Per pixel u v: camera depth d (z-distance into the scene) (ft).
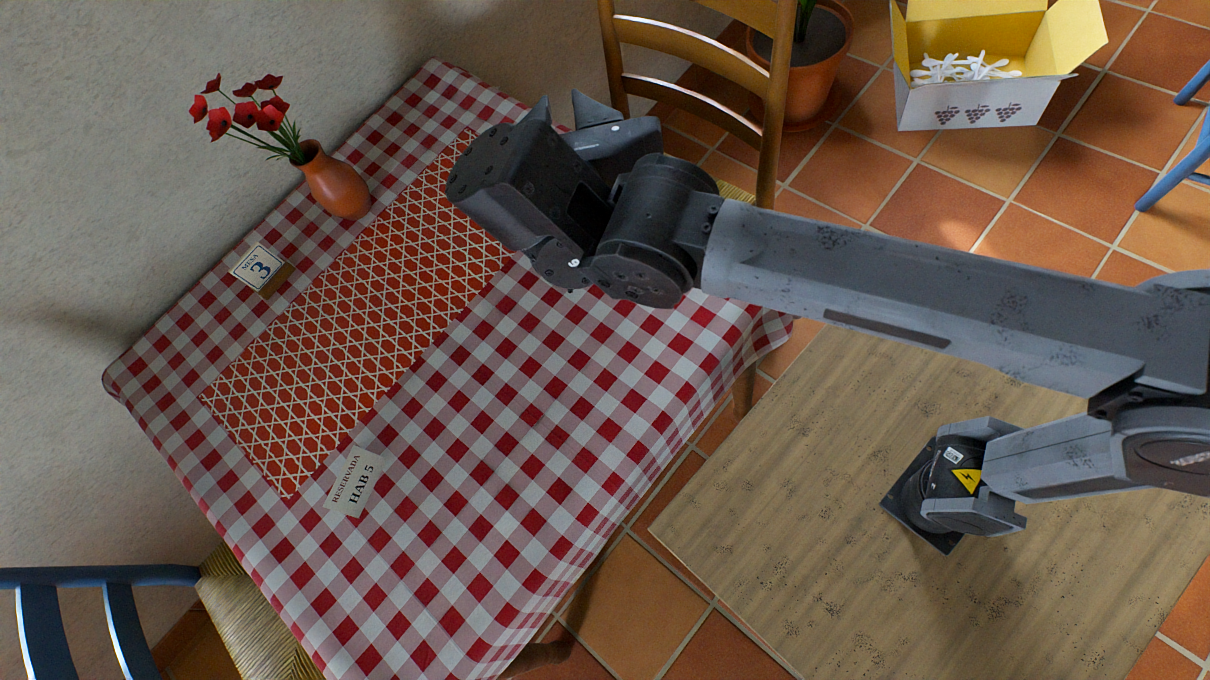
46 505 3.700
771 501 2.313
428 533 2.673
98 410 3.632
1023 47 5.795
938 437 1.897
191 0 2.917
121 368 3.390
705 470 2.409
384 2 3.610
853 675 2.042
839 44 5.484
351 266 3.363
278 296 3.389
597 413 2.732
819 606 2.143
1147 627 1.934
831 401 2.414
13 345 3.122
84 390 3.509
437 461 2.800
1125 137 5.377
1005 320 0.968
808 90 5.673
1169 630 3.968
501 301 3.074
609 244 1.125
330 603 2.636
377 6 3.592
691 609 4.594
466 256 3.228
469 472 2.747
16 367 3.186
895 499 2.213
